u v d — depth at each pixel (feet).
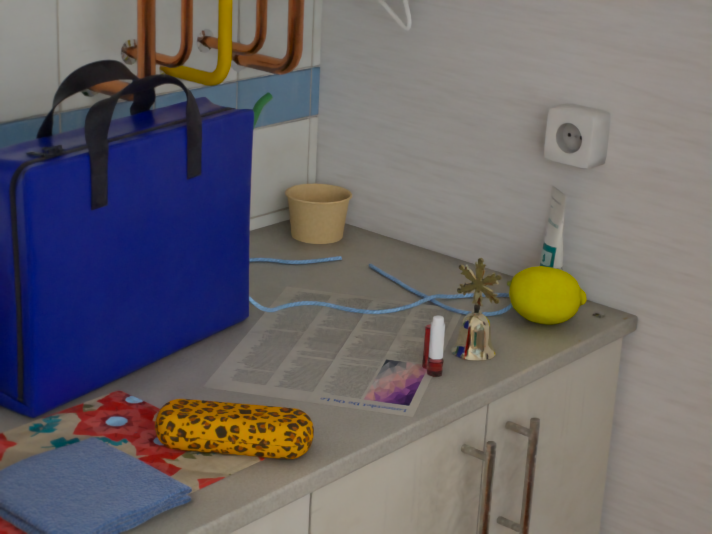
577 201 6.231
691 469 6.180
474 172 6.554
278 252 6.646
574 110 6.008
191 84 6.368
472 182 6.575
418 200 6.807
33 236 4.664
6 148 4.785
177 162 5.199
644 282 6.110
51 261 4.755
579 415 6.053
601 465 6.340
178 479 4.549
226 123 5.398
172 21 6.184
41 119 5.783
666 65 5.801
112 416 4.943
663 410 6.201
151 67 5.661
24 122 5.722
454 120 6.557
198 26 6.309
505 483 5.716
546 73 6.178
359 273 6.443
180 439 4.677
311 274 6.395
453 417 5.209
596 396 6.128
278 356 5.514
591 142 5.958
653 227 6.018
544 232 6.383
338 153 7.065
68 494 4.302
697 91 5.740
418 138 6.718
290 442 4.665
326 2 6.884
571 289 5.879
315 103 7.043
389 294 6.215
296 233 6.812
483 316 5.603
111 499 4.286
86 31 5.841
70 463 4.483
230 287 5.657
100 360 5.090
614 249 6.168
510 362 5.591
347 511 4.916
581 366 5.951
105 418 4.926
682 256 5.962
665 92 5.833
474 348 5.589
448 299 6.199
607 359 6.116
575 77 6.090
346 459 4.765
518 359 5.624
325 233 6.772
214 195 5.432
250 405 4.800
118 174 4.941
